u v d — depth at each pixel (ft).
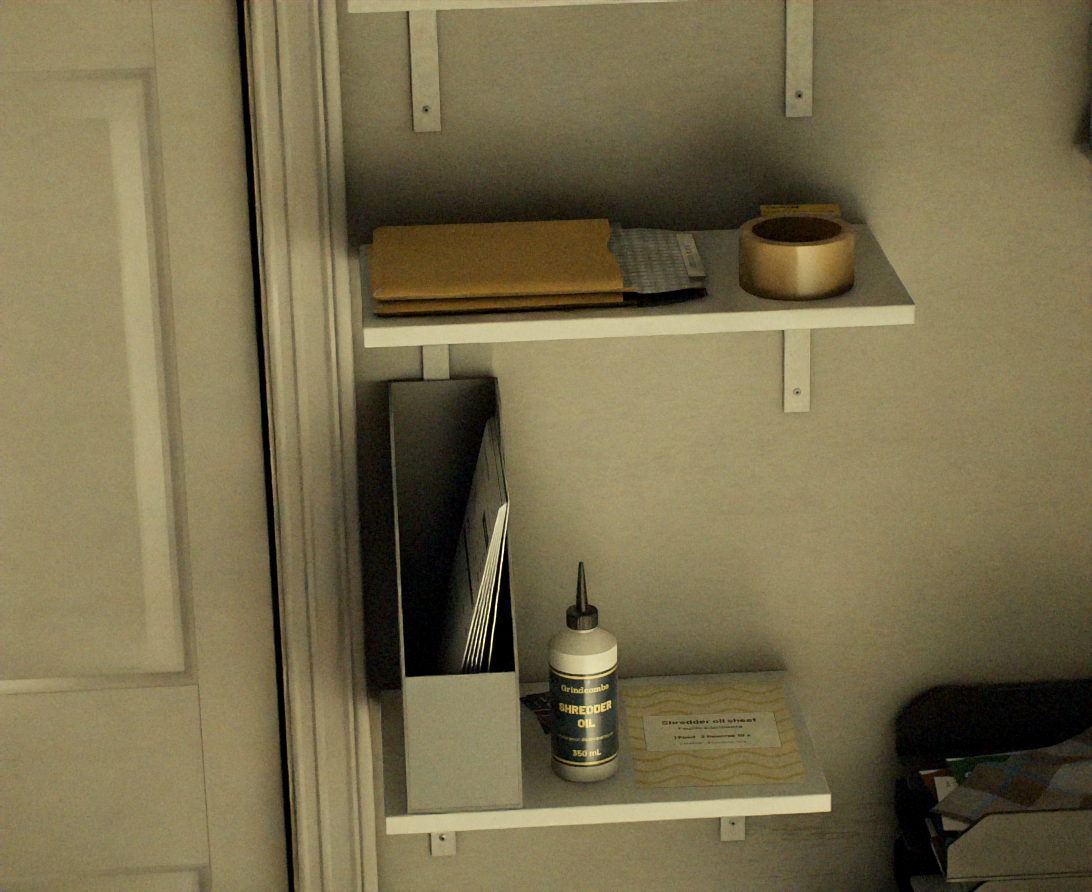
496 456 8.771
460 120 8.834
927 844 9.428
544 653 9.440
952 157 8.980
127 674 9.496
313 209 8.857
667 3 8.758
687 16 8.776
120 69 8.815
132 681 9.491
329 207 8.845
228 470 9.261
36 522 9.280
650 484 9.270
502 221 8.948
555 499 9.265
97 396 9.155
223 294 9.067
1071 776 9.127
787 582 9.416
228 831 9.683
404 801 8.731
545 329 8.242
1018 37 8.868
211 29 8.789
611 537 9.321
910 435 9.276
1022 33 8.865
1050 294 9.150
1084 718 9.557
